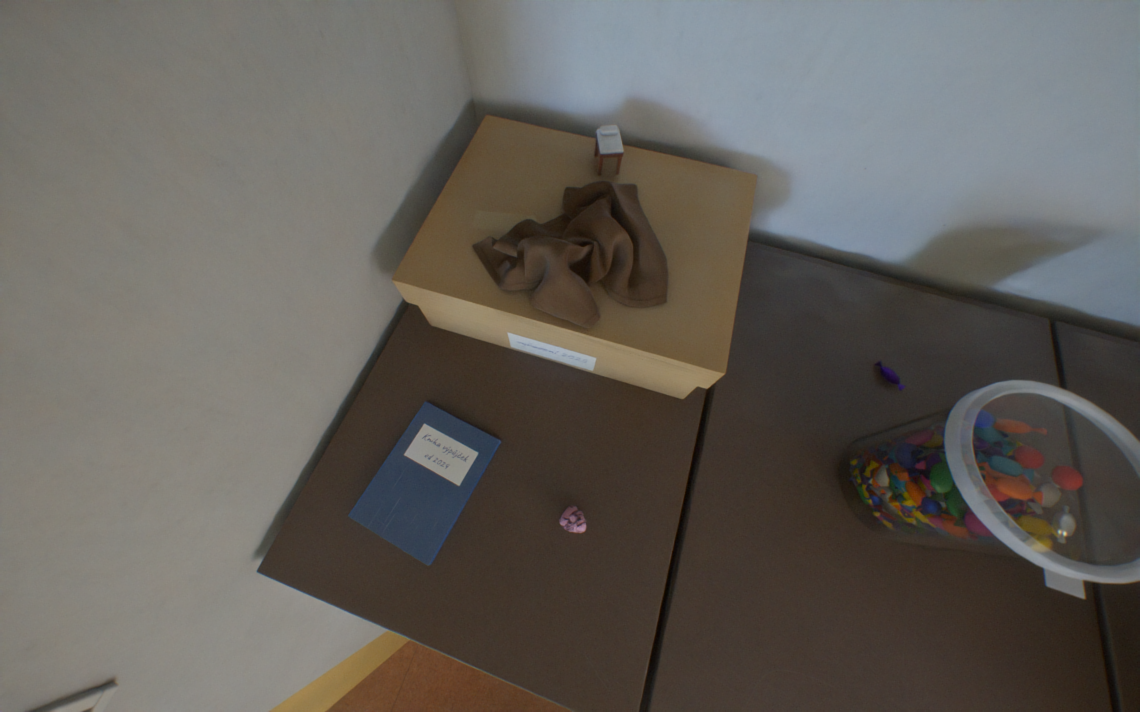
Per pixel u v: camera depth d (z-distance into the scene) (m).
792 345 0.489
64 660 0.262
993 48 0.326
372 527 0.399
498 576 0.389
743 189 0.444
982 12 0.310
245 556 0.392
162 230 0.239
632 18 0.391
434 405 0.458
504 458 0.434
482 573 0.390
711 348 0.367
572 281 0.348
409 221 0.480
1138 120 0.335
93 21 0.186
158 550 0.301
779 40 0.368
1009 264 0.487
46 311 0.201
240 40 0.247
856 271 0.532
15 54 0.168
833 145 0.433
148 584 0.302
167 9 0.209
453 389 0.466
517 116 0.533
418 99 0.425
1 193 0.176
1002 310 0.508
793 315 0.505
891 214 0.481
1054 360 0.481
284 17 0.267
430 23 0.406
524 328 0.403
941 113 0.376
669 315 0.381
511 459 0.434
